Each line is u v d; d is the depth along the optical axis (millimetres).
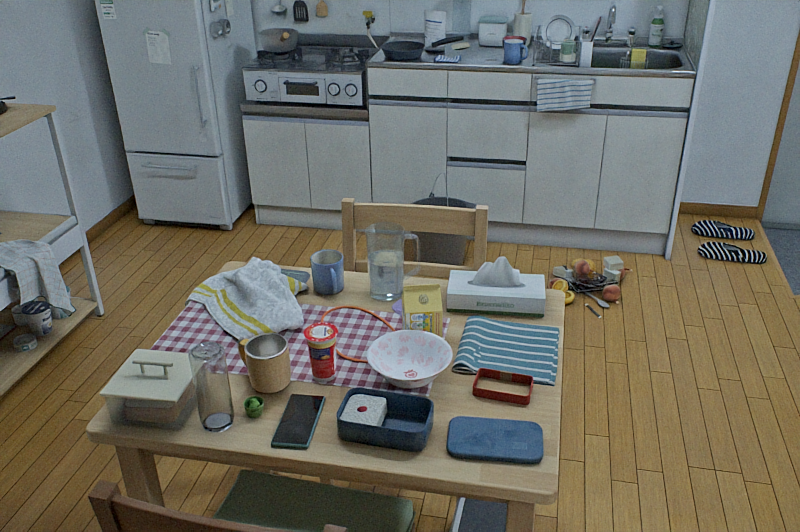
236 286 1935
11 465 2399
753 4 3406
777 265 3425
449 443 1406
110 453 2436
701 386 2680
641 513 2181
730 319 3050
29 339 2829
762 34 3456
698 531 2122
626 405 2596
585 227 3521
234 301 1859
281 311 1761
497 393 1524
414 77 3351
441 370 1511
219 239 3754
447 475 1353
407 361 1624
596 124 3286
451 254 3384
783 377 2718
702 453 2389
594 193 3434
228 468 2366
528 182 3474
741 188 3802
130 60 3466
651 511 2187
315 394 1559
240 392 1570
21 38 3177
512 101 3355
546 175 3440
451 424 1452
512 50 3259
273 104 3567
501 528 1859
